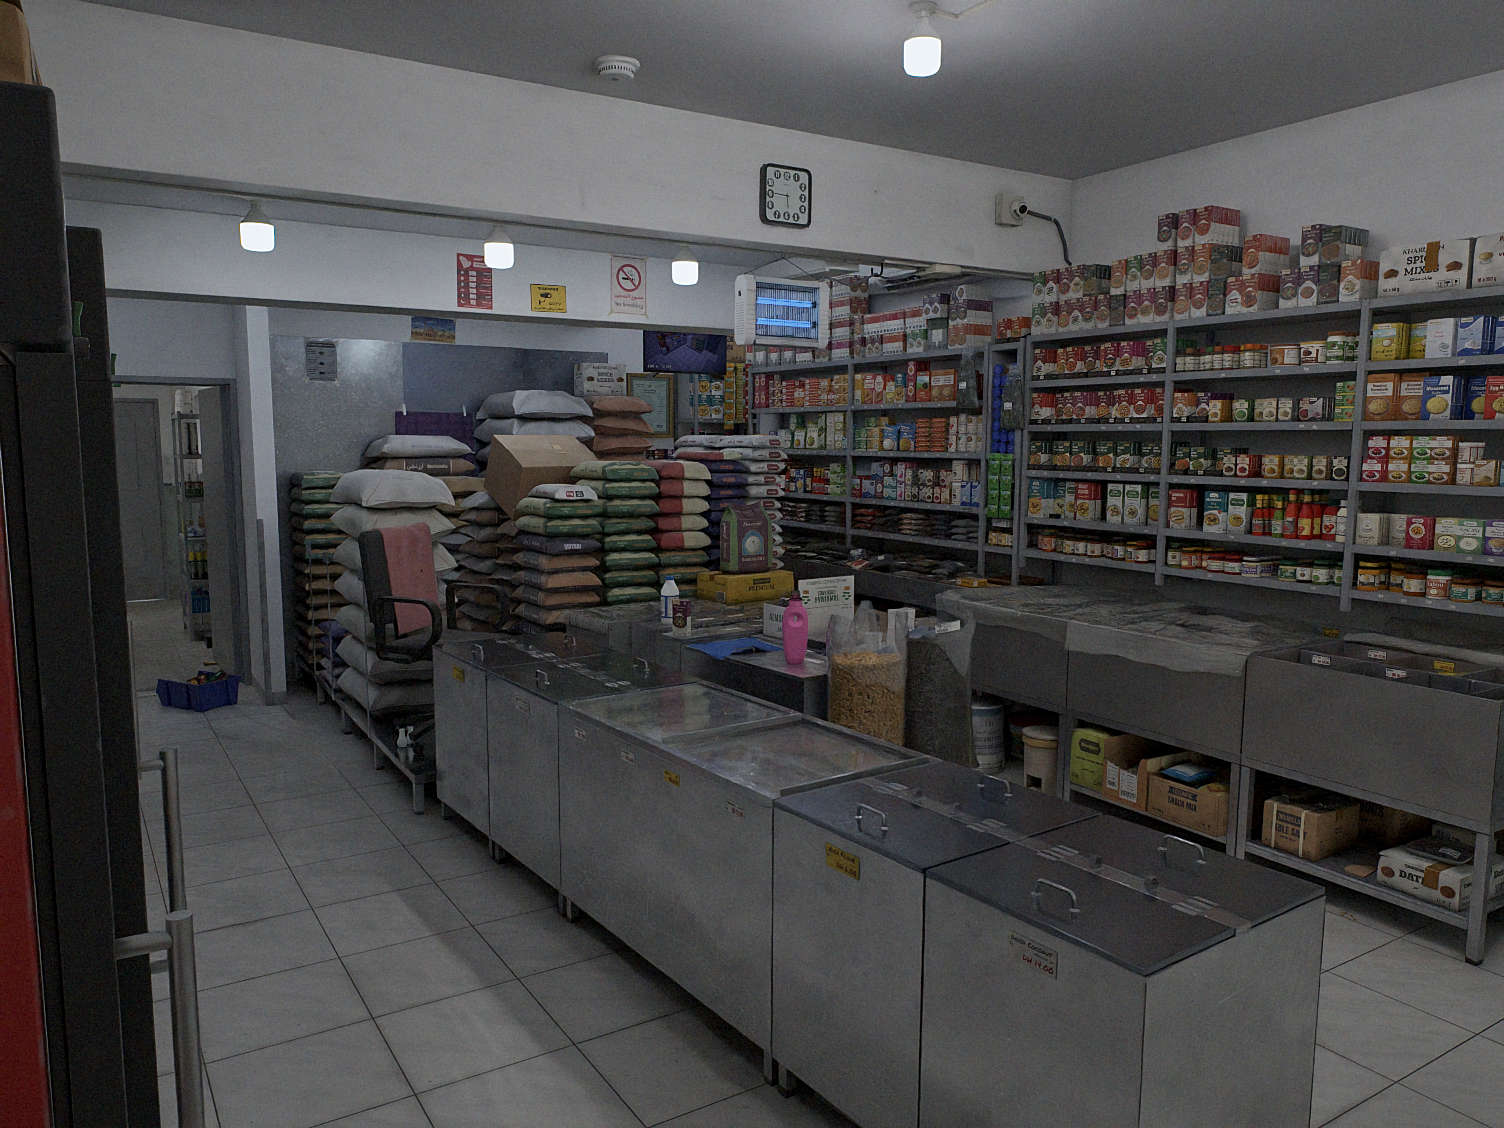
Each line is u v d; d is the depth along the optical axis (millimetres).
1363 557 4839
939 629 4437
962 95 4613
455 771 4720
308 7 3703
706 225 4959
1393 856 3837
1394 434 4663
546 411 7581
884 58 4171
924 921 2356
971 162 5722
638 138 4743
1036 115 4892
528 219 4611
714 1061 3026
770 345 5315
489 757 4379
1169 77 4372
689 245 5132
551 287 5516
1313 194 4934
